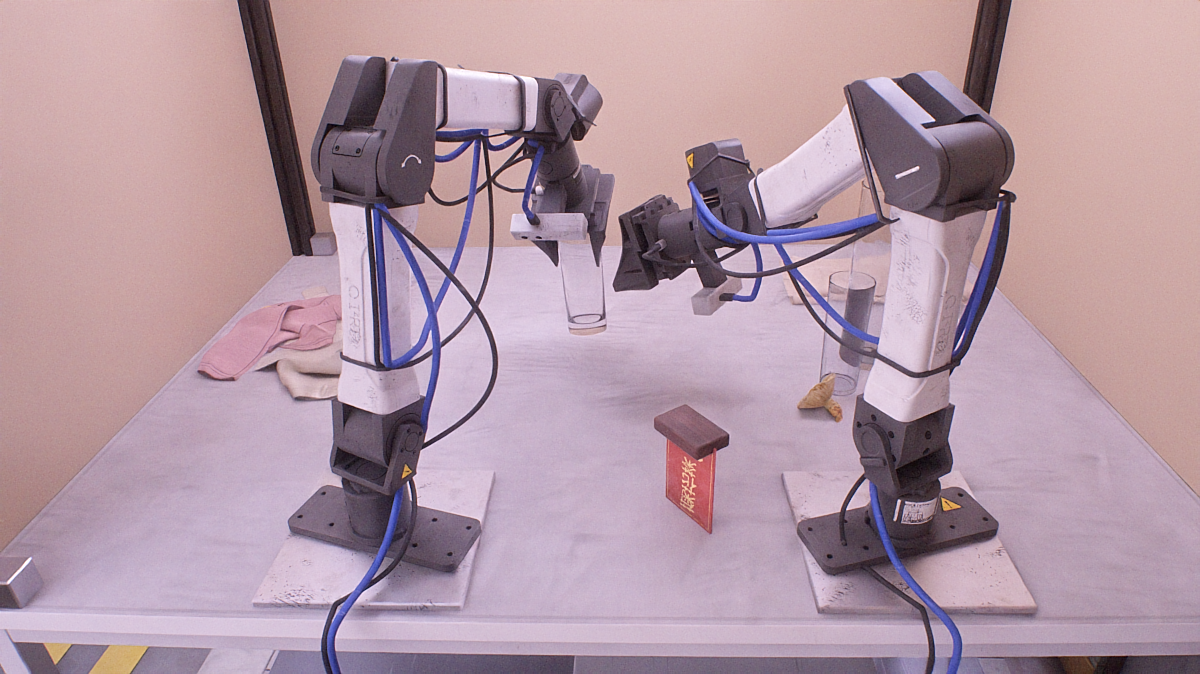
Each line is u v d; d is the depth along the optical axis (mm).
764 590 742
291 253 1516
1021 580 732
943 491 834
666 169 1458
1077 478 877
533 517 841
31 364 850
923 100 660
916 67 1357
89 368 945
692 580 756
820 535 779
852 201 1477
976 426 971
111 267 986
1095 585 735
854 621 707
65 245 903
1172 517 815
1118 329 990
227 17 1270
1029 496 852
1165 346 899
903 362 698
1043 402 1015
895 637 709
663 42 1351
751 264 1440
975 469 896
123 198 1009
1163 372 902
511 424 998
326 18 1347
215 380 1109
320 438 978
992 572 742
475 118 766
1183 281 867
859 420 756
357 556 780
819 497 845
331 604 727
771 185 794
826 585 733
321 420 1014
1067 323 1110
